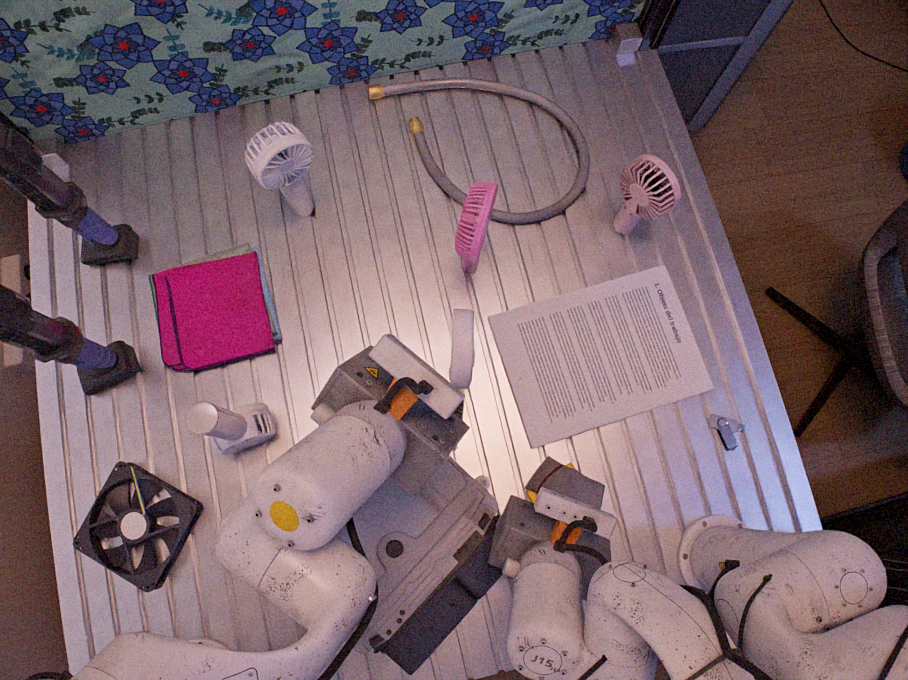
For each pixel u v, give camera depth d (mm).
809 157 2030
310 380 920
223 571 854
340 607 457
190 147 1006
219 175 995
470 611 850
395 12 906
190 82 942
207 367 921
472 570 810
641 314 945
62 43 796
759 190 1994
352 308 948
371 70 1024
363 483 486
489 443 905
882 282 1453
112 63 858
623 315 944
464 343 717
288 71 977
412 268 965
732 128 2046
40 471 1370
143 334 931
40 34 769
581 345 932
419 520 798
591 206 996
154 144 1007
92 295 943
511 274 966
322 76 1009
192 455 890
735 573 608
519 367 922
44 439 889
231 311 918
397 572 796
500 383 926
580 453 904
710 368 938
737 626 582
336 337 949
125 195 997
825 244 1955
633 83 1054
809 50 2137
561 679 580
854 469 1786
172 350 911
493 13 955
